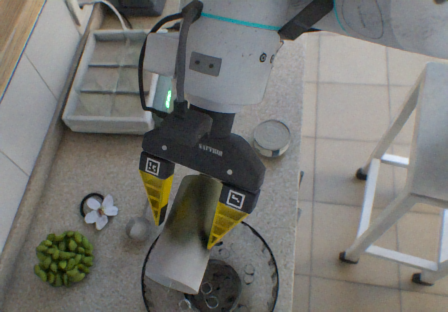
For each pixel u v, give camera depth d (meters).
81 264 0.730
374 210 1.618
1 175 0.730
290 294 0.677
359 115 1.824
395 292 1.470
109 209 0.791
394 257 1.332
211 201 0.488
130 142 0.870
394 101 1.828
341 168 1.722
